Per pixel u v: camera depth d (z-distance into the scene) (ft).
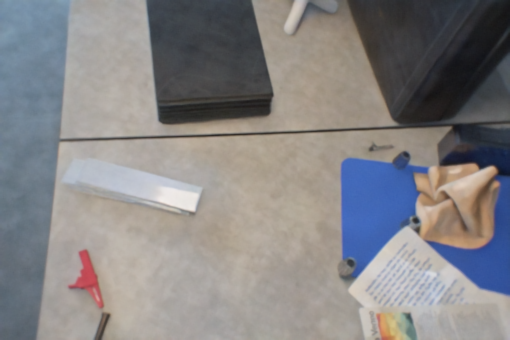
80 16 2.920
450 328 2.209
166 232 2.288
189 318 2.101
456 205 2.383
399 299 2.249
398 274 2.298
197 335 2.070
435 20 2.262
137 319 2.077
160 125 2.594
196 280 2.188
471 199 2.312
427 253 2.358
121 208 2.325
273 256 2.287
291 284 2.228
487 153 2.511
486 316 2.256
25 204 5.029
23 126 5.493
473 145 2.463
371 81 2.928
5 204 5.007
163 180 2.367
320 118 2.743
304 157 2.595
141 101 2.660
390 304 2.233
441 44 2.244
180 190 2.349
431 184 2.496
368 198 2.495
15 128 5.469
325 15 3.175
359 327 2.166
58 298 2.087
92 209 2.307
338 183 2.536
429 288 2.282
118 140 2.517
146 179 2.359
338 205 2.468
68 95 2.624
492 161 2.570
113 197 2.332
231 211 2.382
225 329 2.095
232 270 2.230
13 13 6.311
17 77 5.821
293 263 2.281
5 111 5.565
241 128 2.646
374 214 2.452
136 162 2.462
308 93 2.827
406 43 2.510
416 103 2.573
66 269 2.152
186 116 2.584
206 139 2.583
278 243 2.324
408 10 2.473
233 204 2.403
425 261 2.348
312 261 2.297
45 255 4.786
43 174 5.222
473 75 2.437
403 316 2.209
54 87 5.811
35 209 5.013
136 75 2.748
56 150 5.386
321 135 2.683
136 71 2.762
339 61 2.984
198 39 2.668
